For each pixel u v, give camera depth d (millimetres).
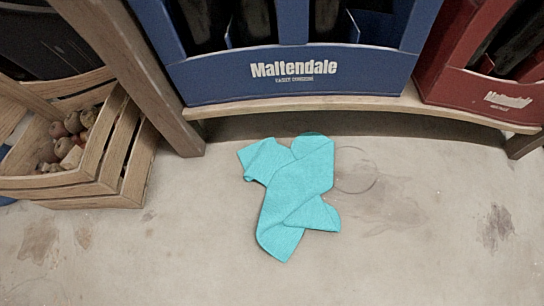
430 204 414
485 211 404
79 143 452
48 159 376
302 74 304
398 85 319
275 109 359
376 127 470
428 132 465
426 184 427
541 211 395
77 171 249
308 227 393
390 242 395
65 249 409
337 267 386
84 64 359
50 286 380
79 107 417
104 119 293
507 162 441
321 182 419
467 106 324
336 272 384
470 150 450
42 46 317
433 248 388
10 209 452
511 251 372
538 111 295
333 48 259
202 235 411
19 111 352
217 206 427
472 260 376
